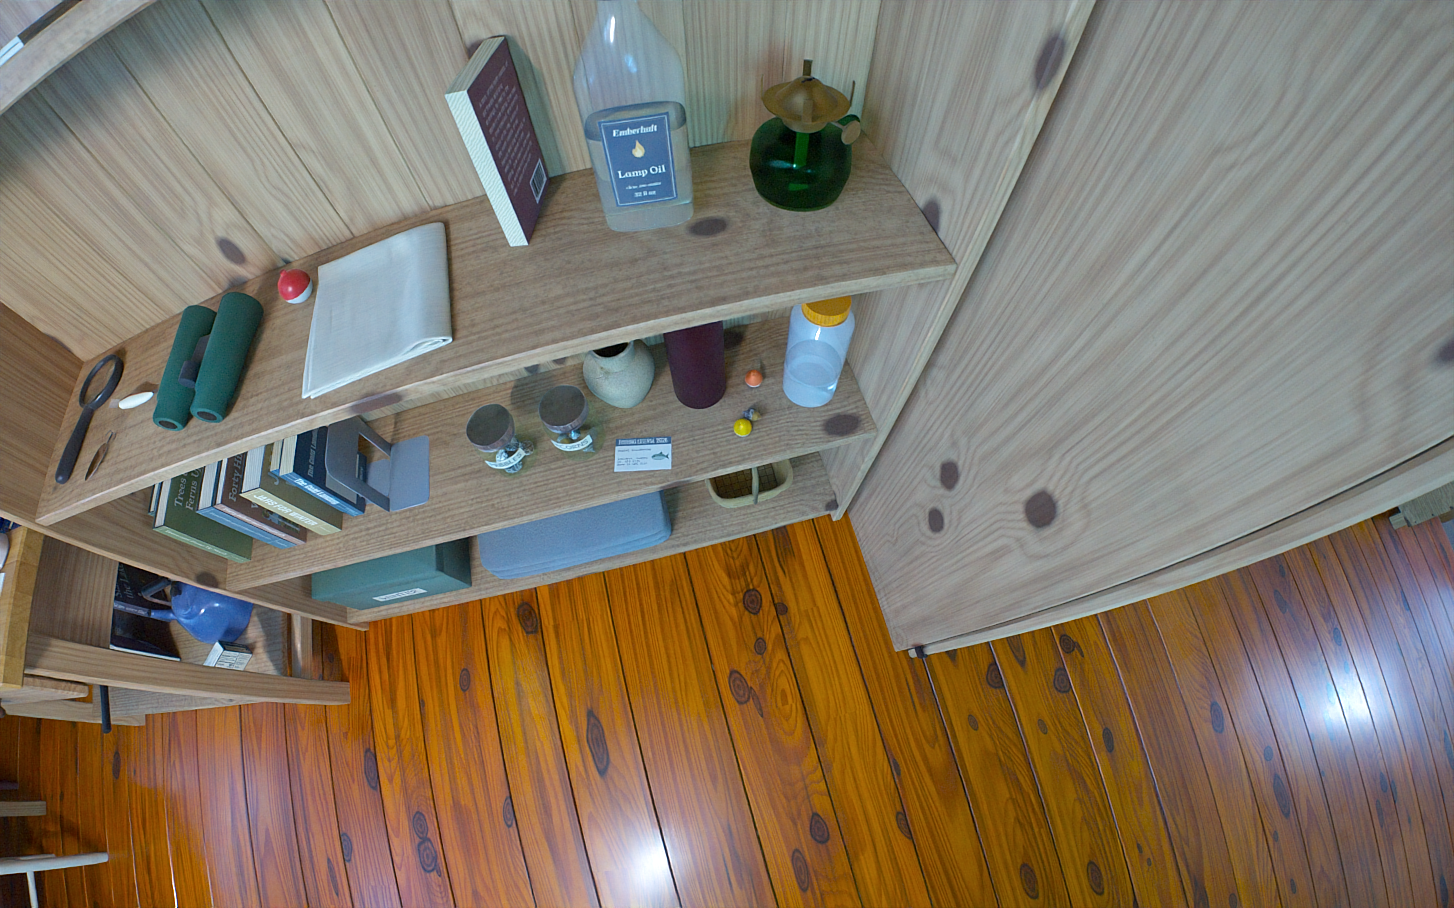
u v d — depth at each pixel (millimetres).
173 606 796
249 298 438
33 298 355
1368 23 112
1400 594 1045
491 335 448
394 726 1003
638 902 867
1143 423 346
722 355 739
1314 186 173
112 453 402
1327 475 204
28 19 162
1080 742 979
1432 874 643
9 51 93
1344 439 191
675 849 917
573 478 778
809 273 474
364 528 741
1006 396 522
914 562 882
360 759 965
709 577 1162
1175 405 311
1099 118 299
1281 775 881
